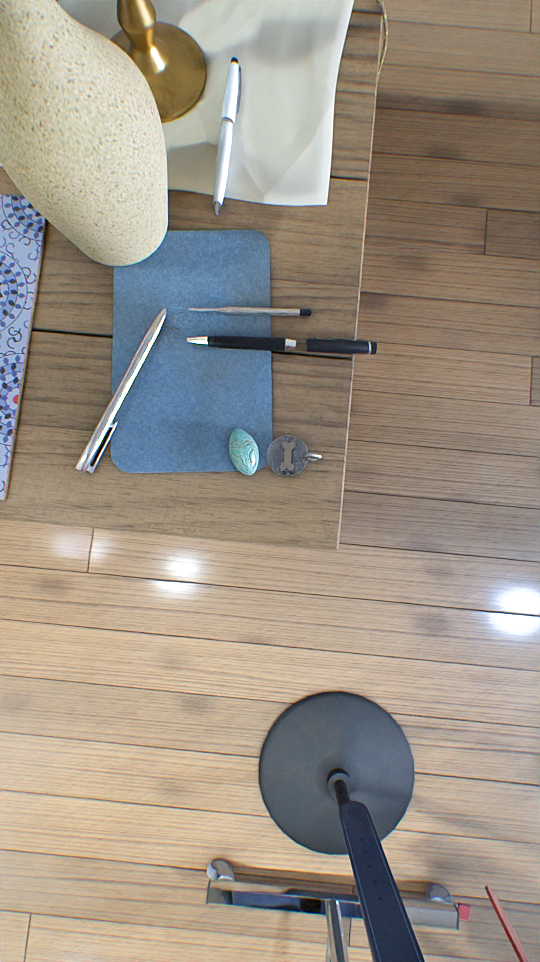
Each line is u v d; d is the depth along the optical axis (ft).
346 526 3.784
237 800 3.594
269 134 1.464
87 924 3.518
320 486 1.367
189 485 1.368
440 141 4.089
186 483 1.368
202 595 3.736
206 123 1.468
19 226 1.428
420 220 4.023
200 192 1.447
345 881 3.540
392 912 1.515
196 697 3.663
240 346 1.369
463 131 4.097
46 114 0.974
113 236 1.242
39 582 3.748
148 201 1.199
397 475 3.822
